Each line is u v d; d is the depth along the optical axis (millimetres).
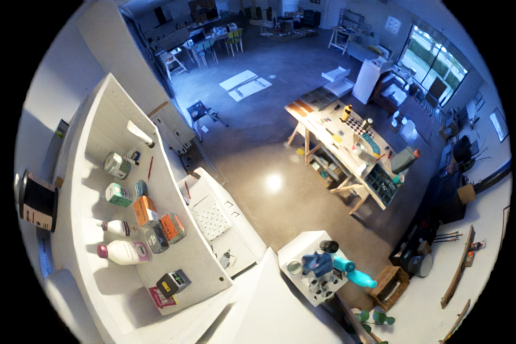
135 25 1519
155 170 526
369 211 1688
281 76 2827
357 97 2455
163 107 1589
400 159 947
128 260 282
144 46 2142
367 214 1678
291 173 1986
